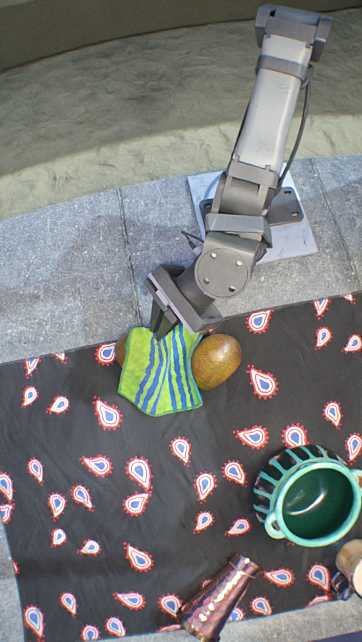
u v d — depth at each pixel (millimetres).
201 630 492
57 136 1869
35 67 2056
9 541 610
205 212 733
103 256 741
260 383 668
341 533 449
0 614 576
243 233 470
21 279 739
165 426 658
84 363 691
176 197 766
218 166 1760
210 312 577
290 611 559
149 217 757
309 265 718
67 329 709
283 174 598
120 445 653
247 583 533
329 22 353
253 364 677
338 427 642
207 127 1828
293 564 575
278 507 466
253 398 663
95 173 1787
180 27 2080
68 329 709
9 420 670
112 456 649
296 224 730
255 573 537
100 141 1835
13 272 744
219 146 1792
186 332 679
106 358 691
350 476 468
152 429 658
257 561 589
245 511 614
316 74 1922
